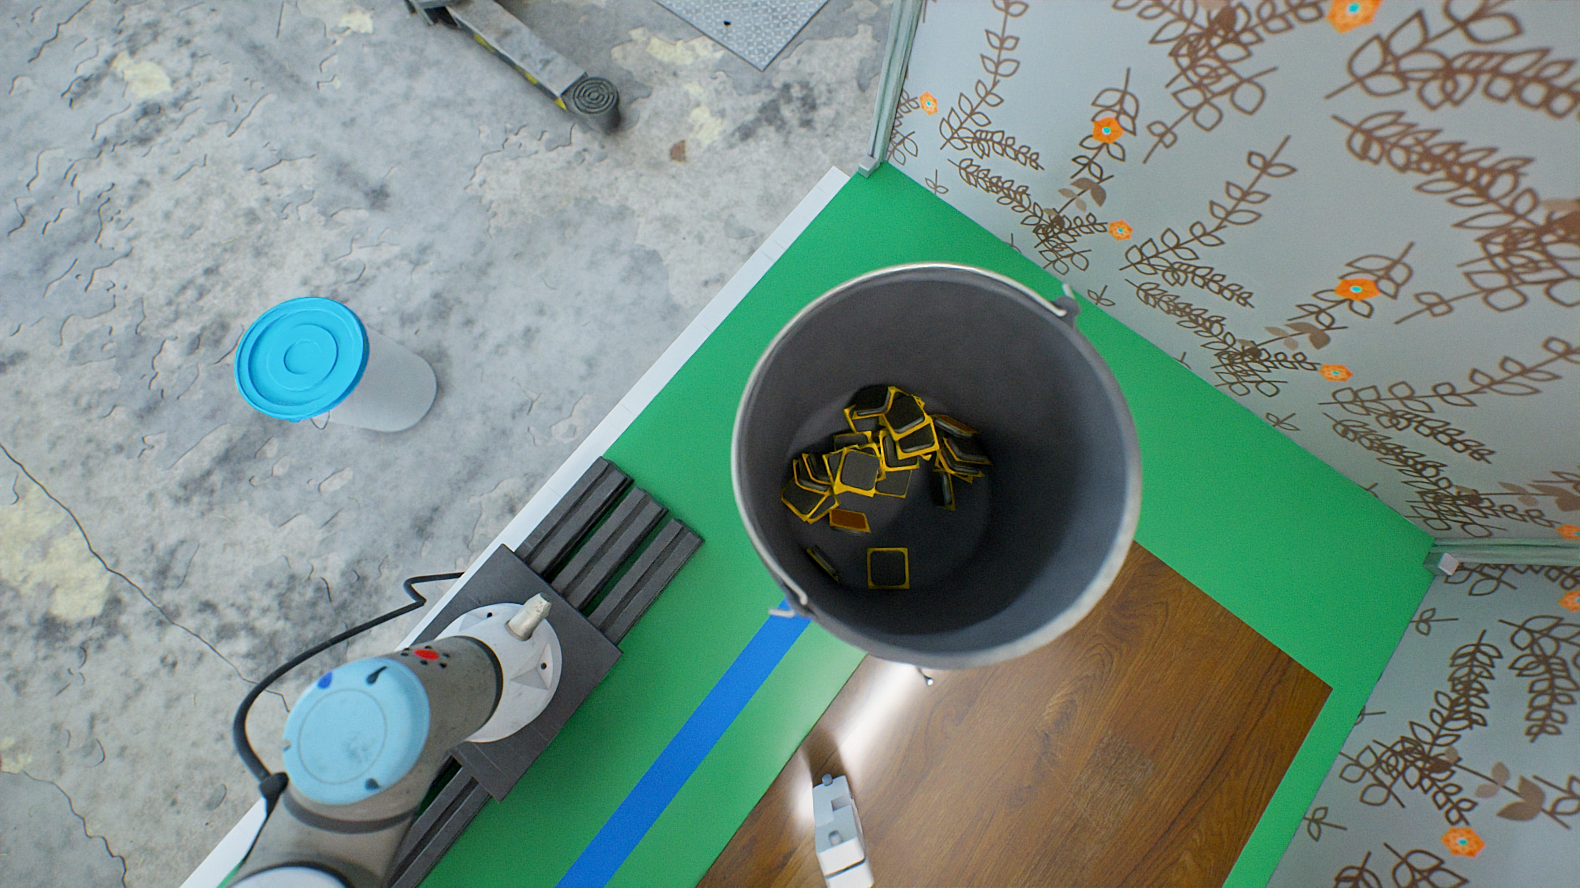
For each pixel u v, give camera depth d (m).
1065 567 0.429
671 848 0.583
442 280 1.544
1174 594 0.634
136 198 1.601
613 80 1.684
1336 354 0.545
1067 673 0.616
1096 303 0.710
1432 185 0.391
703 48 1.710
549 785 0.596
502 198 1.600
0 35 1.722
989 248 0.730
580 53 1.705
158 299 1.534
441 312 1.523
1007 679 0.615
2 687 1.322
